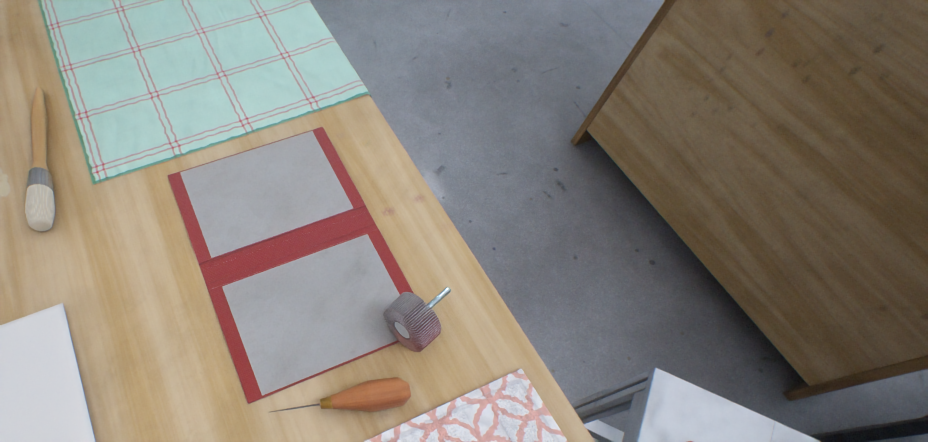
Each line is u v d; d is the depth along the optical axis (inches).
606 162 65.74
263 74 22.34
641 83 54.36
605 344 54.73
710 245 53.91
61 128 20.90
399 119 68.63
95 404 15.93
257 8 24.27
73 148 20.44
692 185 53.26
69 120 21.09
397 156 20.43
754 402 52.12
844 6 36.82
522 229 61.08
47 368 16.21
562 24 77.47
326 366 16.45
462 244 18.65
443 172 64.75
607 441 45.52
